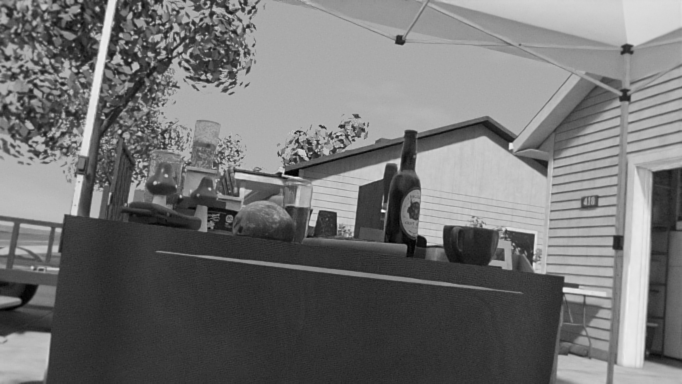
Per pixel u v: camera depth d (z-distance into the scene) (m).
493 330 0.944
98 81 2.611
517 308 0.955
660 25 3.161
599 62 3.409
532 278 0.963
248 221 0.924
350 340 0.888
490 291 0.943
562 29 3.340
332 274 0.879
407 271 0.909
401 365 0.910
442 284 0.923
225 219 1.318
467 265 0.934
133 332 0.809
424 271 0.916
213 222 1.311
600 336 6.595
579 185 7.364
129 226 0.808
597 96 7.278
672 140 5.999
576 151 7.518
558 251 7.578
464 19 3.133
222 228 1.315
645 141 6.377
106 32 2.641
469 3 3.171
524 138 8.162
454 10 3.191
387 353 0.903
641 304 6.260
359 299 0.890
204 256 0.833
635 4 3.101
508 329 0.951
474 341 0.936
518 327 0.955
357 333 0.889
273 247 0.857
